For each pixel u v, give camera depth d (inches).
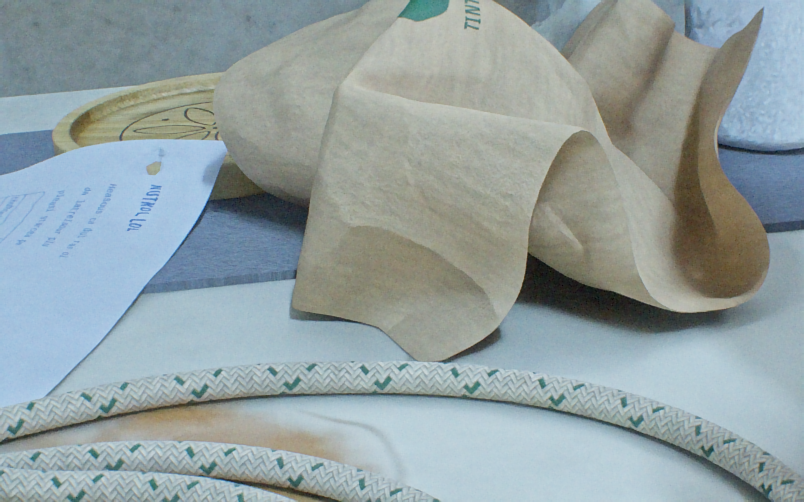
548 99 22.42
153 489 18.69
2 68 35.49
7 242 25.43
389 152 21.37
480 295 21.71
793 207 24.70
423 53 22.02
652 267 23.09
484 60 22.19
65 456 19.39
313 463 18.79
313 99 23.76
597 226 21.23
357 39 23.46
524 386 20.22
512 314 22.58
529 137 20.67
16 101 31.86
